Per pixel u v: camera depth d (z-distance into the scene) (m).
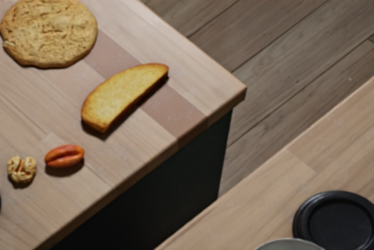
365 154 1.117
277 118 2.127
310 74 2.170
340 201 1.083
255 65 2.176
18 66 1.151
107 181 1.098
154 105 1.135
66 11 1.169
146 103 1.136
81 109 1.117
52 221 1.079
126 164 1.107
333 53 2.191
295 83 2.161
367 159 1.115
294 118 2.128
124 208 1.191
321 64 2.180
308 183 1.102
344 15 2.229
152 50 1.163
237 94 1.144
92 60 1.156
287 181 1.103
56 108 1.131
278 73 2.169
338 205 1.081
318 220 1.074
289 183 1.102
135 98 1.124
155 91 1.142
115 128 1.123
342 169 1.110
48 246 1.093
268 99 2.144
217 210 1.088
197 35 2.202
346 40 2.205
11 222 1.077
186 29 2.207
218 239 1.075
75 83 1.144
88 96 1.123
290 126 2.120
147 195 1.218
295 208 1.090
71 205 1.087
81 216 1.090
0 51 1.158
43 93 1.138
